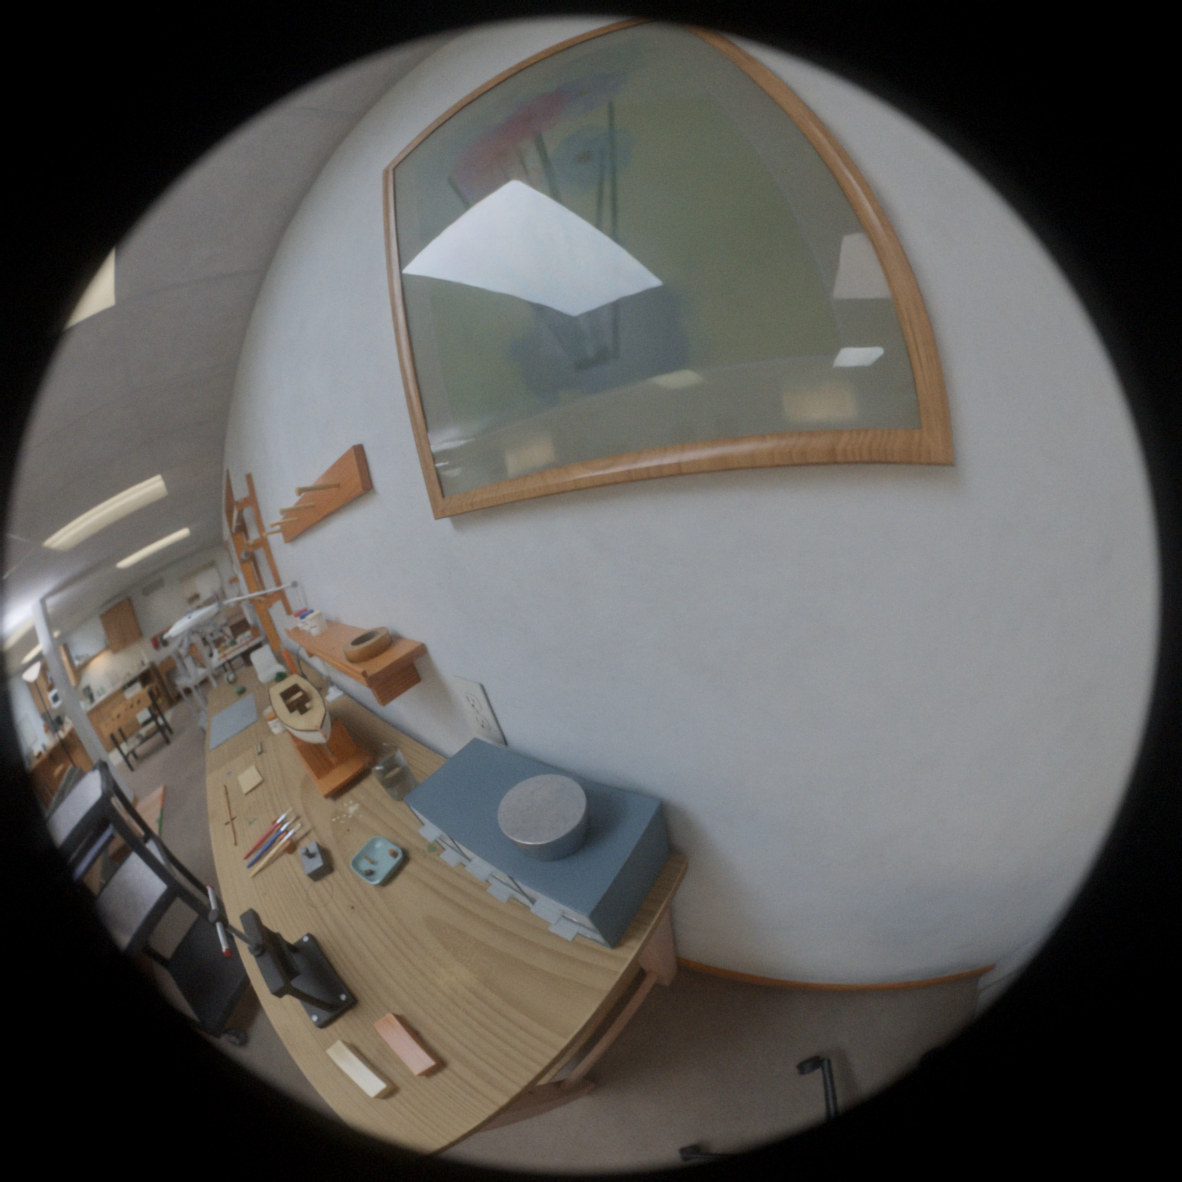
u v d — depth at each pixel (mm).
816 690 234
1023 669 119
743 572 236
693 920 505
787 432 172
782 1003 440
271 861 381
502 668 436
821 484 184
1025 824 108
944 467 131
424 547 427
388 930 301
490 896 365
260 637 2958
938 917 192
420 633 525
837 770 244
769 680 254
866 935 284
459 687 512
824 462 164
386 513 451
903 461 136
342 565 623
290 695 679
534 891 284
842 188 69
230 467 1441
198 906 366
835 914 305
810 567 208
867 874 255
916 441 127
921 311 88
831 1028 269
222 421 1181
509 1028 179
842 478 175
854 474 169
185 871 556
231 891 281
